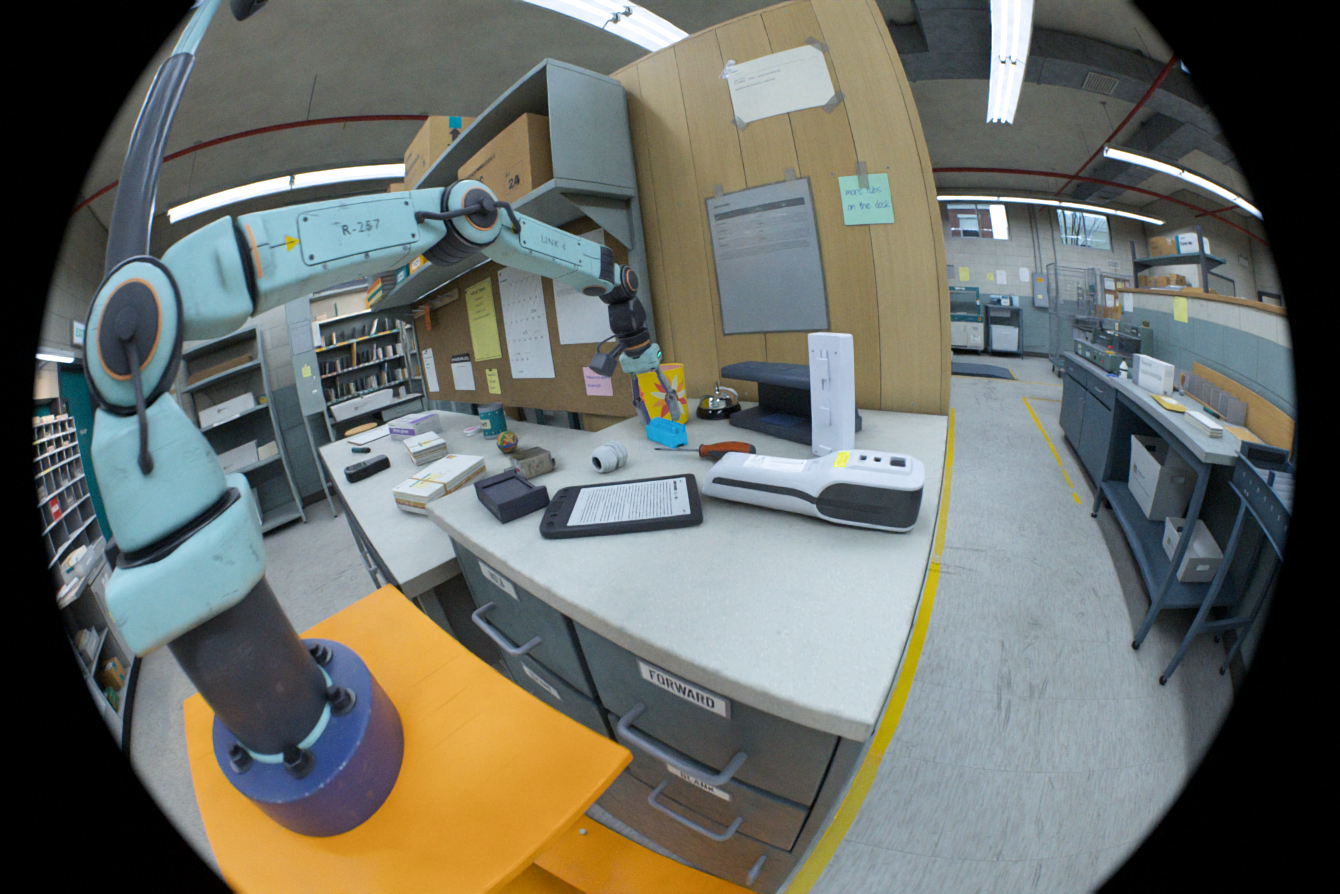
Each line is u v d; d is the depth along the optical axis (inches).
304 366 97.29
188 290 3.68
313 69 45.94
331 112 70.32
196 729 3.48
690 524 15.69
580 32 77.60
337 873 2.33
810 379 19.98
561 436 46.24
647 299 35.68
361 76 61.54
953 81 88.07
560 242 16.20
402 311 70.08
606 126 28.60
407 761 6.55
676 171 30.76
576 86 25.39
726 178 28.43
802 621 9.91
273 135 61.43
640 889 20.04
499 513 17.47
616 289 20.88
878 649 8.28
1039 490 72.33
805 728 8.57
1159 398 30.73
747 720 9.89
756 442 23.85
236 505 4.97
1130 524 37.18
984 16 35.99
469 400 63.26
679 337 35.93
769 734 9.51
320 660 7.42
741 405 32.31
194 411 75.98
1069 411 85.81
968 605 49.15
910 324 23.83
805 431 22.55
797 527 14.54
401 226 9.21
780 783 10.02
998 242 224.40
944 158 175.72
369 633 11.35
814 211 25.37
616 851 24.65
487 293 51.35
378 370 142.92
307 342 97.08
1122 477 50.31
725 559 13.34
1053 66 39.47
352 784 4.52
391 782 5.63
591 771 7.03
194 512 3.79
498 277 48.74
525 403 52.26
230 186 51.54
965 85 87.73
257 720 3.75
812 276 27.12
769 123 24.64
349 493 35.14
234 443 92.88
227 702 3.27
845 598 10.40
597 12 50.35
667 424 25.41
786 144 24.60
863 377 27.07
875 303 24.95
